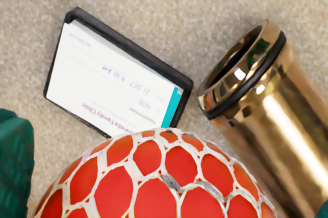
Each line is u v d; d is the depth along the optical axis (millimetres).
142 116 370
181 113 383
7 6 389
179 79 375
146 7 363
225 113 306
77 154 417
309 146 304
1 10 391
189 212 87
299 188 310
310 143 304
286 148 304
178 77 374
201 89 331
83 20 378
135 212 86
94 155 98
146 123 371
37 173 432
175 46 367
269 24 311
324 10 335
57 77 376
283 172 309
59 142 417
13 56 401
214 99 306
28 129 99
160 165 92
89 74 369
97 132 406
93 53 363
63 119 409
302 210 315
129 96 367
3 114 94
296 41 346
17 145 91
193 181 91
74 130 410
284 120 301
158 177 90
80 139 411
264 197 100
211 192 90
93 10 373
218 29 356
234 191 93
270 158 308
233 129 311
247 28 351
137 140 99
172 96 359
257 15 346
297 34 344
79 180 94
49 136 417
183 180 90
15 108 417
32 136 101
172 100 360
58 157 422
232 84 297
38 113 413
